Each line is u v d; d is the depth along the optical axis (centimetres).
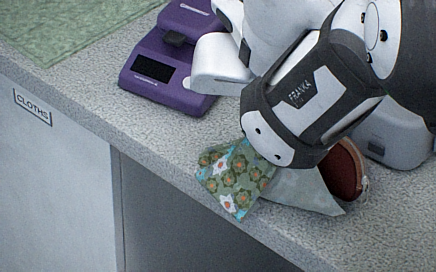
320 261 146.3
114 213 181.1
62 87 168.5
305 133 110.8
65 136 179.3
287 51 116.4
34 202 196.4
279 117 111.8
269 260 229.6
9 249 211.5
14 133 189.5
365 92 100.2
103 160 175.3
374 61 79.8
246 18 122.6
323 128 108.4
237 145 150.8
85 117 166.8
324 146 113.1
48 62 171.9
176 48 167.2
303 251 147.6
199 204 199.3
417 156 154.8
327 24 101.2
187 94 162.8
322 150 113.0
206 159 157.5
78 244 193.2
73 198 186.9
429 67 75.9
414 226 150.0
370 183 155.4
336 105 104.2
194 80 136.4
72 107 167.8
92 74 170.7
